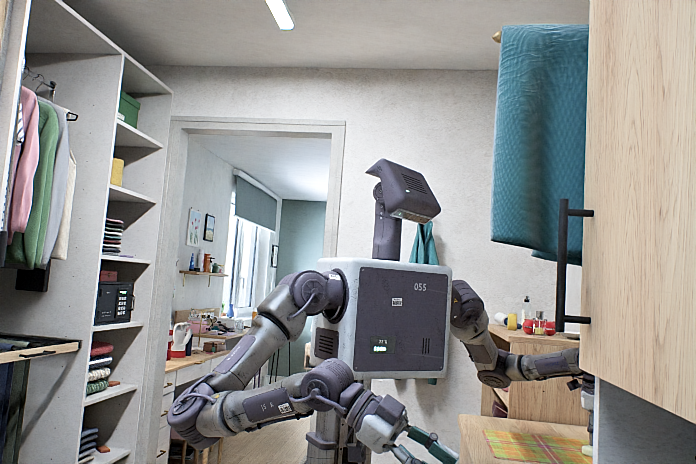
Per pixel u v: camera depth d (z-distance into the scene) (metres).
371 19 2.333
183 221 4.522
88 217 2.406
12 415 2.138
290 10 2.300
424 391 2.642
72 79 2.489
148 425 2.800
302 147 4.609
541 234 0.760
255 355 1.109
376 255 1.335
